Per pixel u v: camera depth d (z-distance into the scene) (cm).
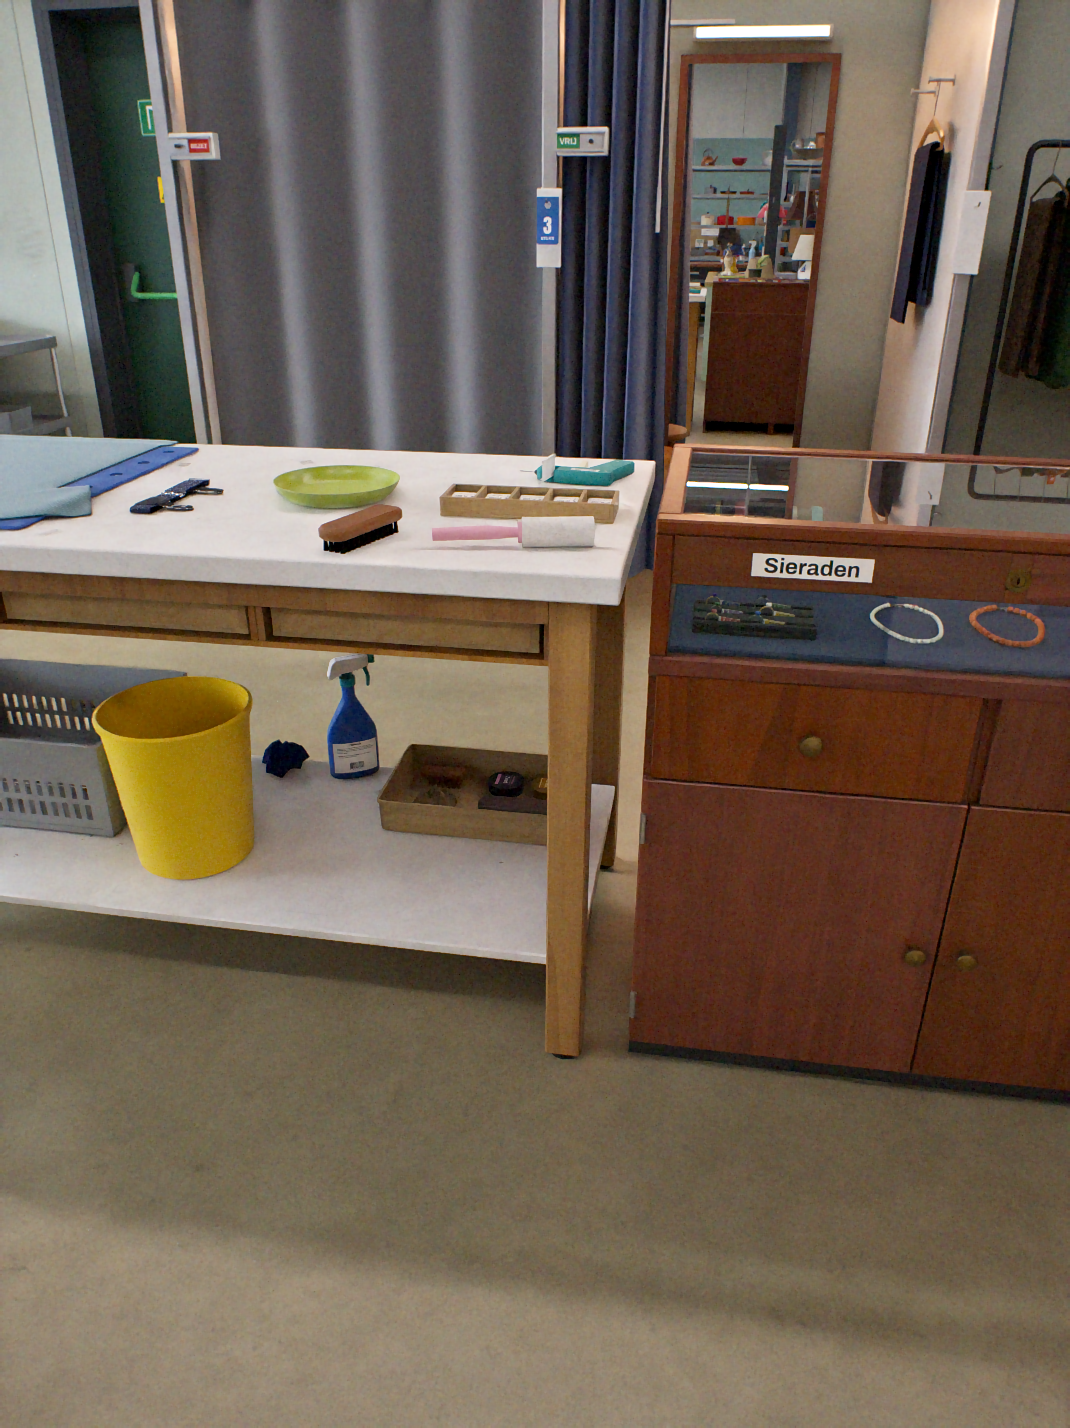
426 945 169.2
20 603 161.1
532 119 299.3
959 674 132.9
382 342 327.5
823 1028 160.3
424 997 189.1
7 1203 148.4
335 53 301.1
